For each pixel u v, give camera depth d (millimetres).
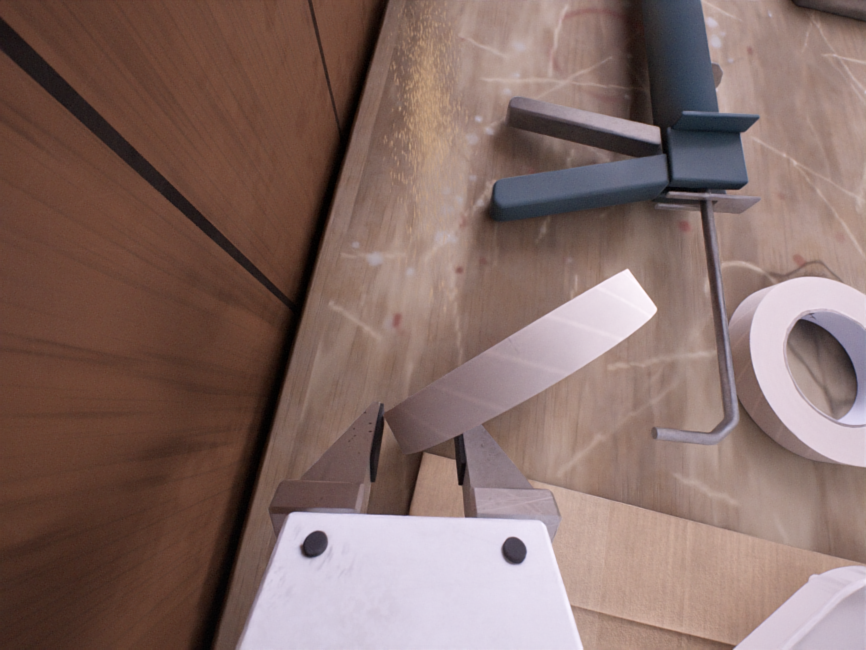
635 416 226
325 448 208
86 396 100
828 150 299
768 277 261
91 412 103
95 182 92
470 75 292
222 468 188
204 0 118
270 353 225
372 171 260
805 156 296
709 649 190
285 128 192
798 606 181
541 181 238
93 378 101
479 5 314
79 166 87
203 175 133
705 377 237
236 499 212
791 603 184
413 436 124
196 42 118
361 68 315
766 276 261
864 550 214
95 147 90
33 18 72
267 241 195
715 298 217
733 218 273
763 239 270
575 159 277
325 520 93
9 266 76
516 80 294
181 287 132
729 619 195
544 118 257
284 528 90
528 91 292
